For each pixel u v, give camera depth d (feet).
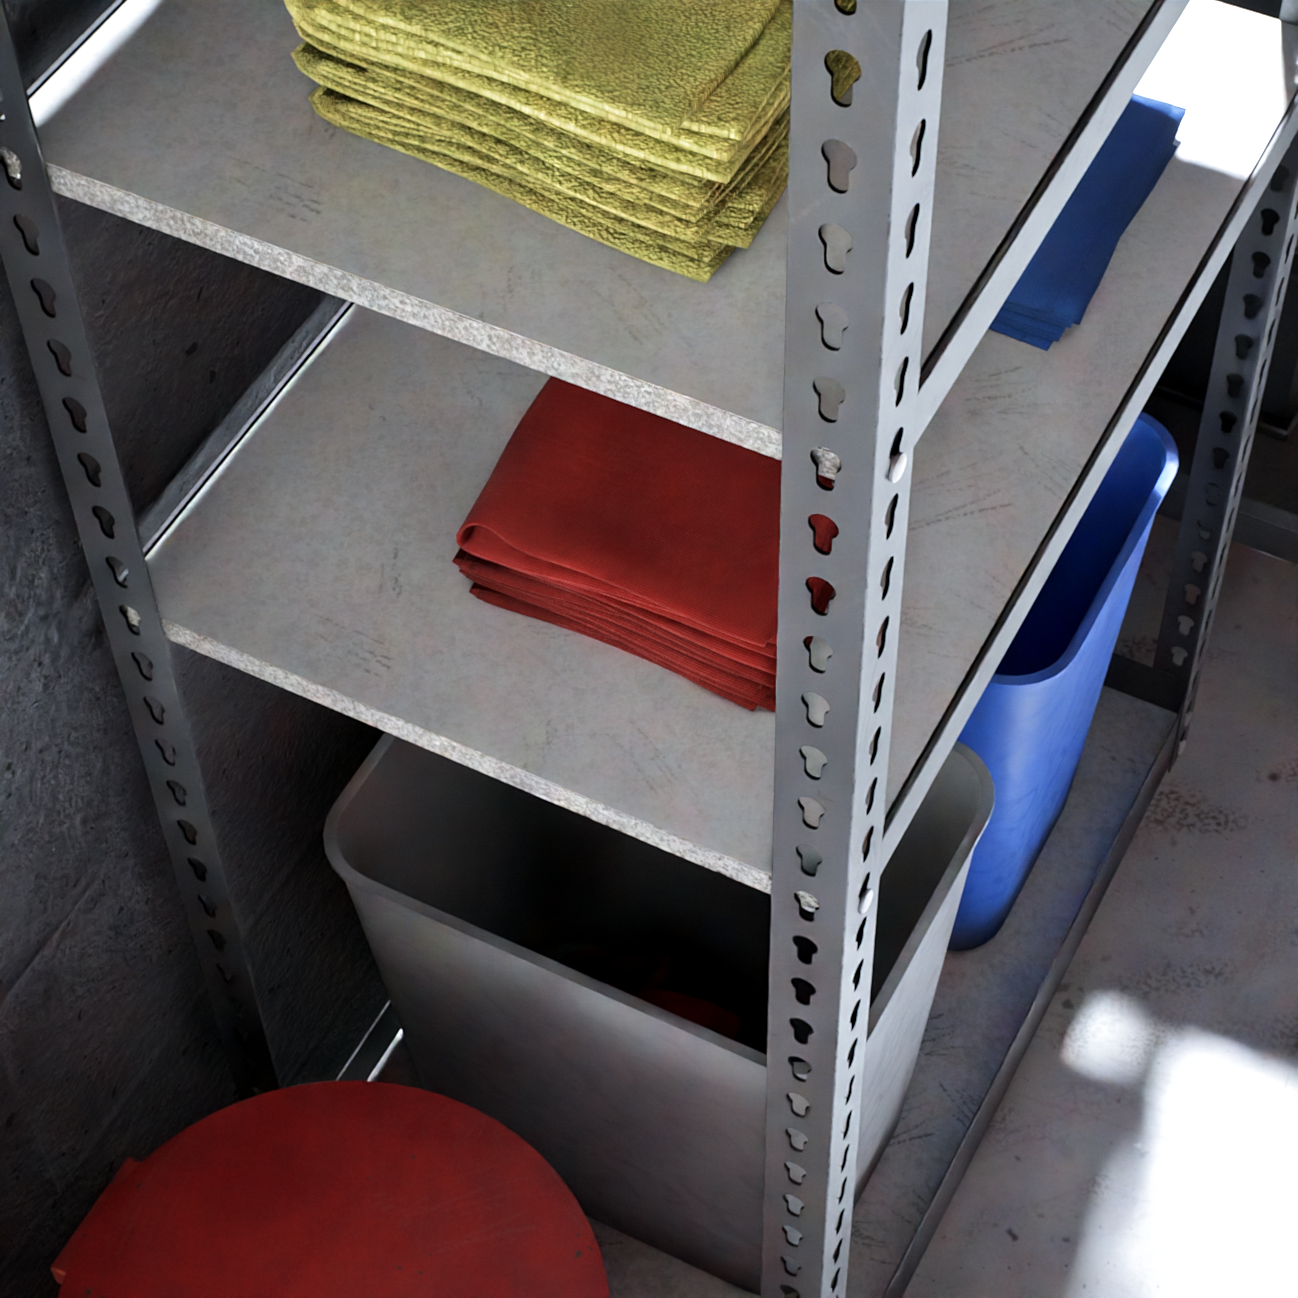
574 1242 5.058
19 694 4.618
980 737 5.901
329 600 4.587
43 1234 5.458
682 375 3.510
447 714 4.436
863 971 4.465
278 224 3.699
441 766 5.881
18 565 4.467
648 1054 5.403
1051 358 4.897
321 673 4.492
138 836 5.209
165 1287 4.986
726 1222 5.909
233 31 3.950
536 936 6.684
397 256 3.656
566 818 6.416
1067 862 6.899
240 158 3.782
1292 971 6.819
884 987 5.244
